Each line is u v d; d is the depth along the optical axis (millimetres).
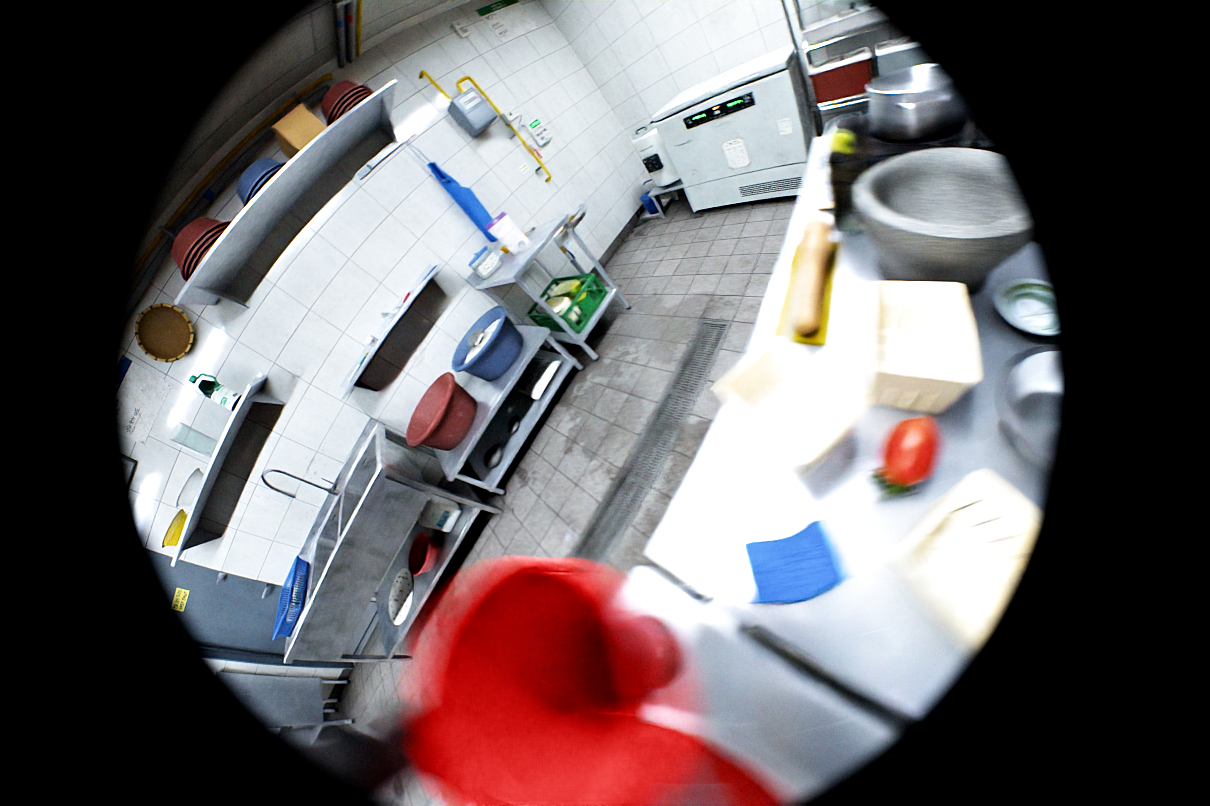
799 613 211
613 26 1559
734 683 205
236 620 1151
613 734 96
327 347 1425
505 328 1659
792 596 208
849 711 136
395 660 1359
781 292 419
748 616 237
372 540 1197
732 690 201
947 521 165
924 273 232
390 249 1543
